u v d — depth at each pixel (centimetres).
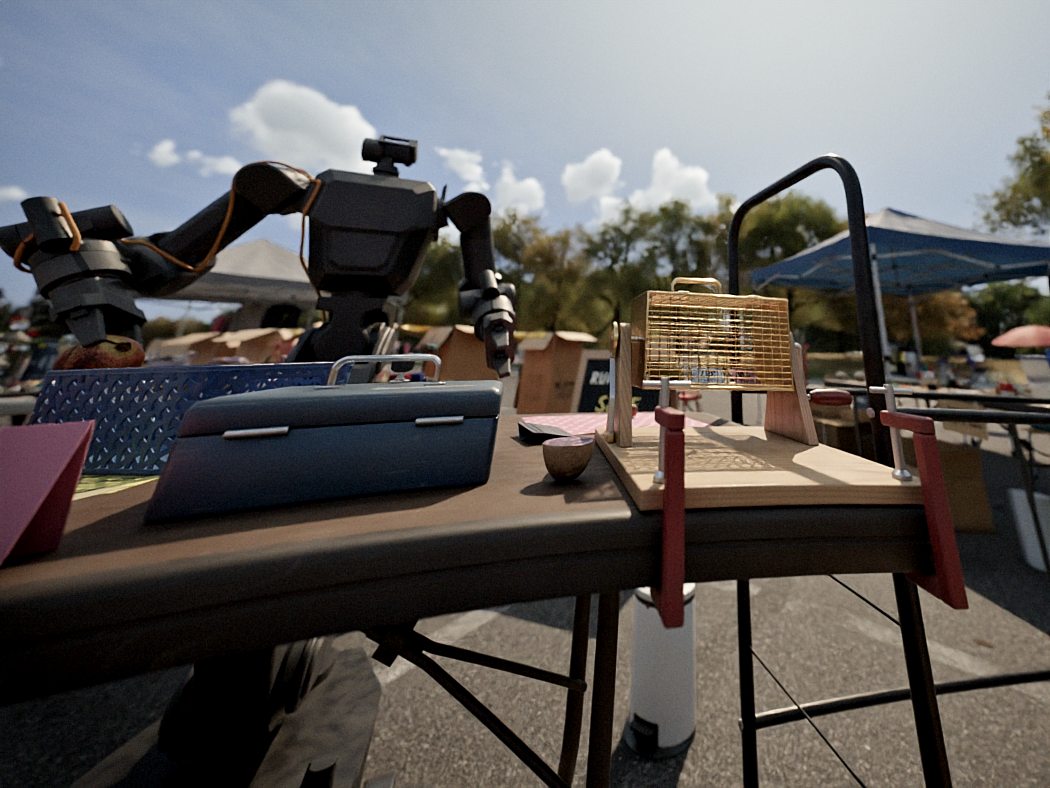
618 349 68.0
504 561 37.4
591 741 56.0
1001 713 147.7
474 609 36.5
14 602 32.2
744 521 42.3
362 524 39.4
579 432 81.7
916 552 45.4
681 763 122.5
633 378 69.8
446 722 135.4
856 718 139.4
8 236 91.2
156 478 59.2
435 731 132.8
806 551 43.0
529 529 38.4
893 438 50.6
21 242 91.7
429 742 129.6
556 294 4523.0
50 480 37.3
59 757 138.0
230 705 97.8
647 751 124.6
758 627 177.2
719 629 174.9
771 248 3343.9
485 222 139.3
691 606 136.2
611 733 56.4
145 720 146.6
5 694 31.2
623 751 125.3
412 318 4355.8
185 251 119.1
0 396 223.7
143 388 64.9
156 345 731.7
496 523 38.6
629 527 40.0
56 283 89.4
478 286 138.7
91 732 144.8
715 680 149.8
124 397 65.5
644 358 63.8
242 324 912.1
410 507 43.1
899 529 45.6
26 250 92.3
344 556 35.4
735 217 128.1
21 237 91.5
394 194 124.6
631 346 73.8
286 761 102.4
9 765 137.9
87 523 44.6
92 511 48.1
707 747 127.0
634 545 39.7
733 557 41.3
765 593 201.0
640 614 134.6
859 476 49.3
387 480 47.4
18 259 91.8
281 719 103.7
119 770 105.3
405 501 44.8
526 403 628.4
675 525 39.0
